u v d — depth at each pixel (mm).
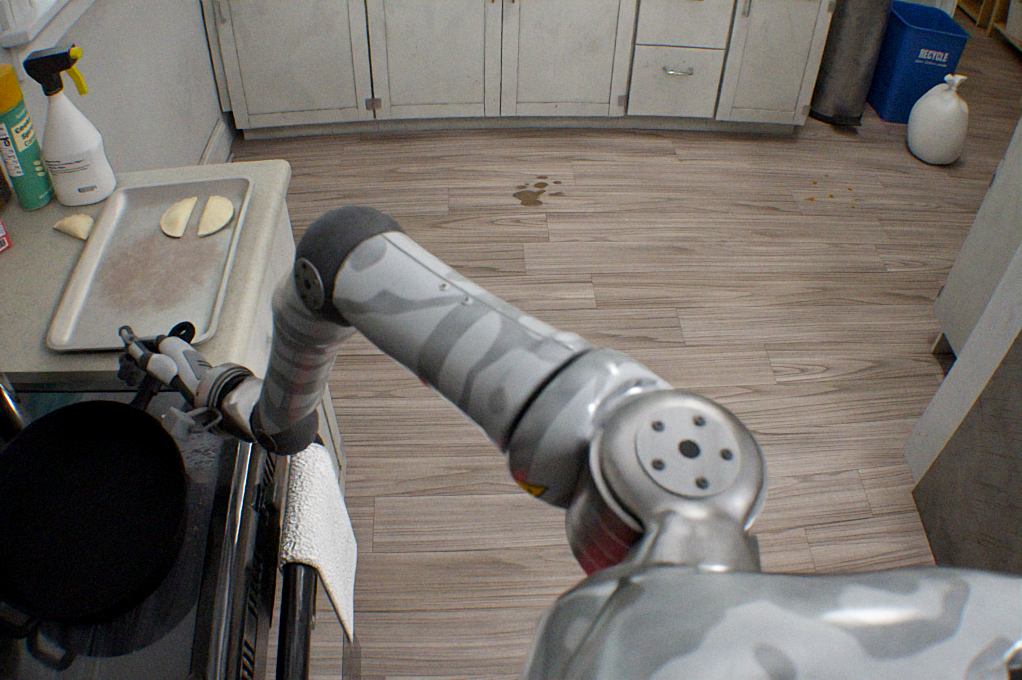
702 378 2063
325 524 827
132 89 1828
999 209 1750
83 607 638
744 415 1981
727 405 2002
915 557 1684
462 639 1560
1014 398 1382
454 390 382
